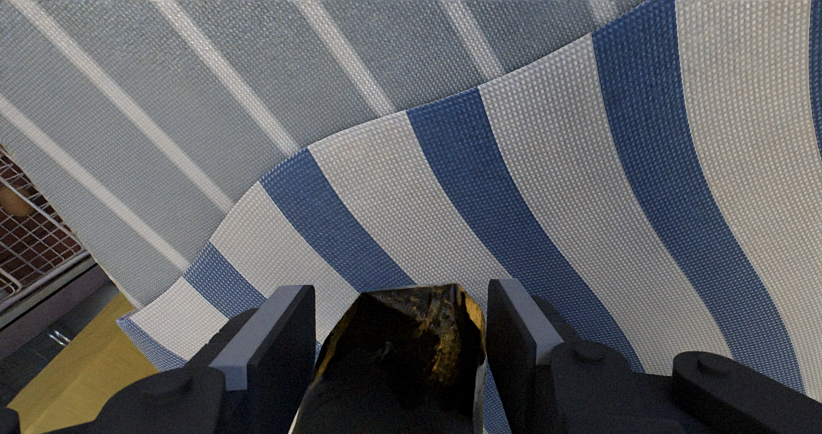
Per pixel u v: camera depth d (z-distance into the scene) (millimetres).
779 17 108
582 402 54
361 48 116
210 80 121
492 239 144
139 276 157
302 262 150
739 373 63
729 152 126
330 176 133
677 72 115
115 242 150
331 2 111
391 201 137
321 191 136
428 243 145
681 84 116
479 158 129
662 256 145
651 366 171
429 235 143
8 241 1256
